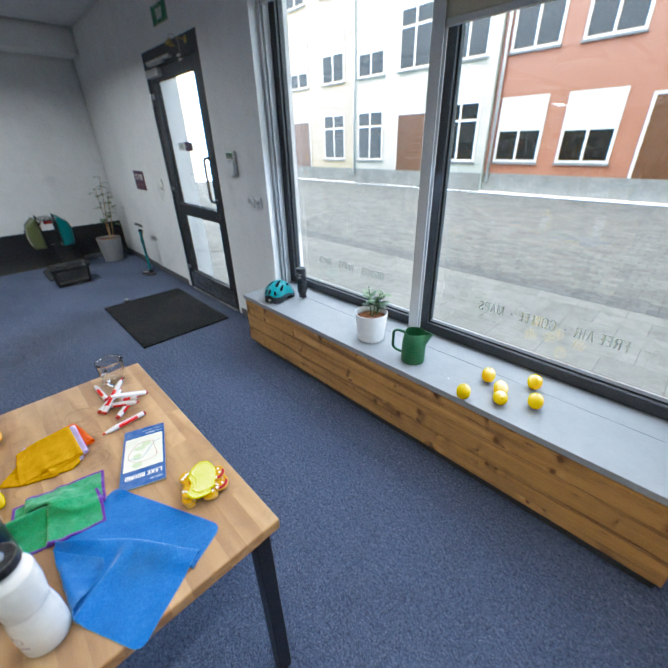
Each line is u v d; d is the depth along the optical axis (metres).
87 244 5.414
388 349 2.005
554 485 1.429
